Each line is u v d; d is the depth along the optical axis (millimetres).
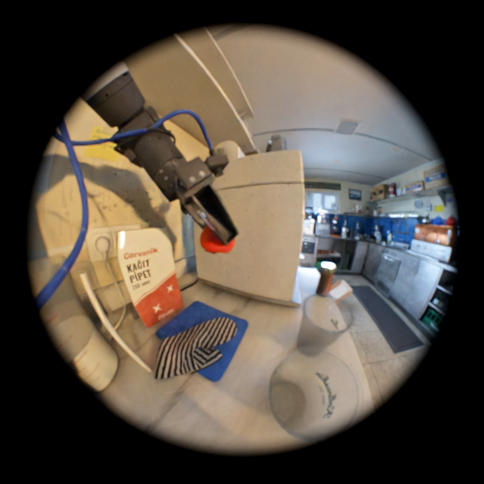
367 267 1470
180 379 74
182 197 83
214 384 78
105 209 153
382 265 1048
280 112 689
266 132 1047
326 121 626
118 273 193
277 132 1019
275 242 240
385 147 466
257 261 265
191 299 283
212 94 165
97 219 136
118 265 195
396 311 483
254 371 103
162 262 200
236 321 214
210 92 156
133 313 173
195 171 73
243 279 290
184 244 440
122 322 133
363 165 1087
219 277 324
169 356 103
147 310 158
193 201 91
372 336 437
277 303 260
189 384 70
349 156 1051
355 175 1522
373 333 459
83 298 81
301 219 210
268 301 270
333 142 914
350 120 455
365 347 381
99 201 134
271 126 929
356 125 470
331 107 425
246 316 234
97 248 115
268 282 261
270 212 234
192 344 130
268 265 255
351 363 66
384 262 1008
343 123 538
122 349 77
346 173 1592
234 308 262
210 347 143
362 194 1806
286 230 226
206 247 144
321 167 1690
